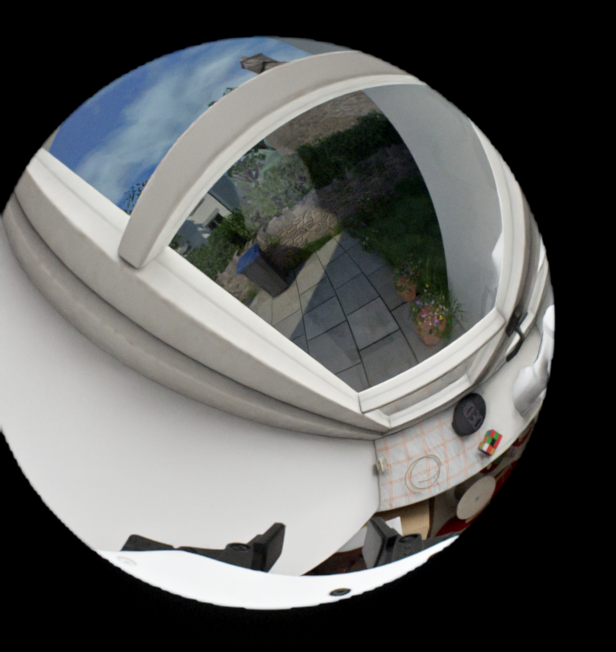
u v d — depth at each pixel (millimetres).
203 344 119
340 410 218
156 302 93
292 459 215
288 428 233
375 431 427
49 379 58
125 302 93
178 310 98
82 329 94
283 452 212
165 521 63
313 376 182
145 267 89
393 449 438
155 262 97
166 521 64
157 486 86
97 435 75
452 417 325
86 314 82
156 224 65
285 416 187
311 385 170
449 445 272
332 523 168
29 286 51
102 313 90
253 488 147
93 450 64
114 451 79
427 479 252
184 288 108
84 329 94
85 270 73
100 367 106
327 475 244
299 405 196
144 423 115
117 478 65
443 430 328
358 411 244
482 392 258
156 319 103
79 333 99
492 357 162
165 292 94
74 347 90
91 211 62
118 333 96
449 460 234
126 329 103
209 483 121
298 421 203
